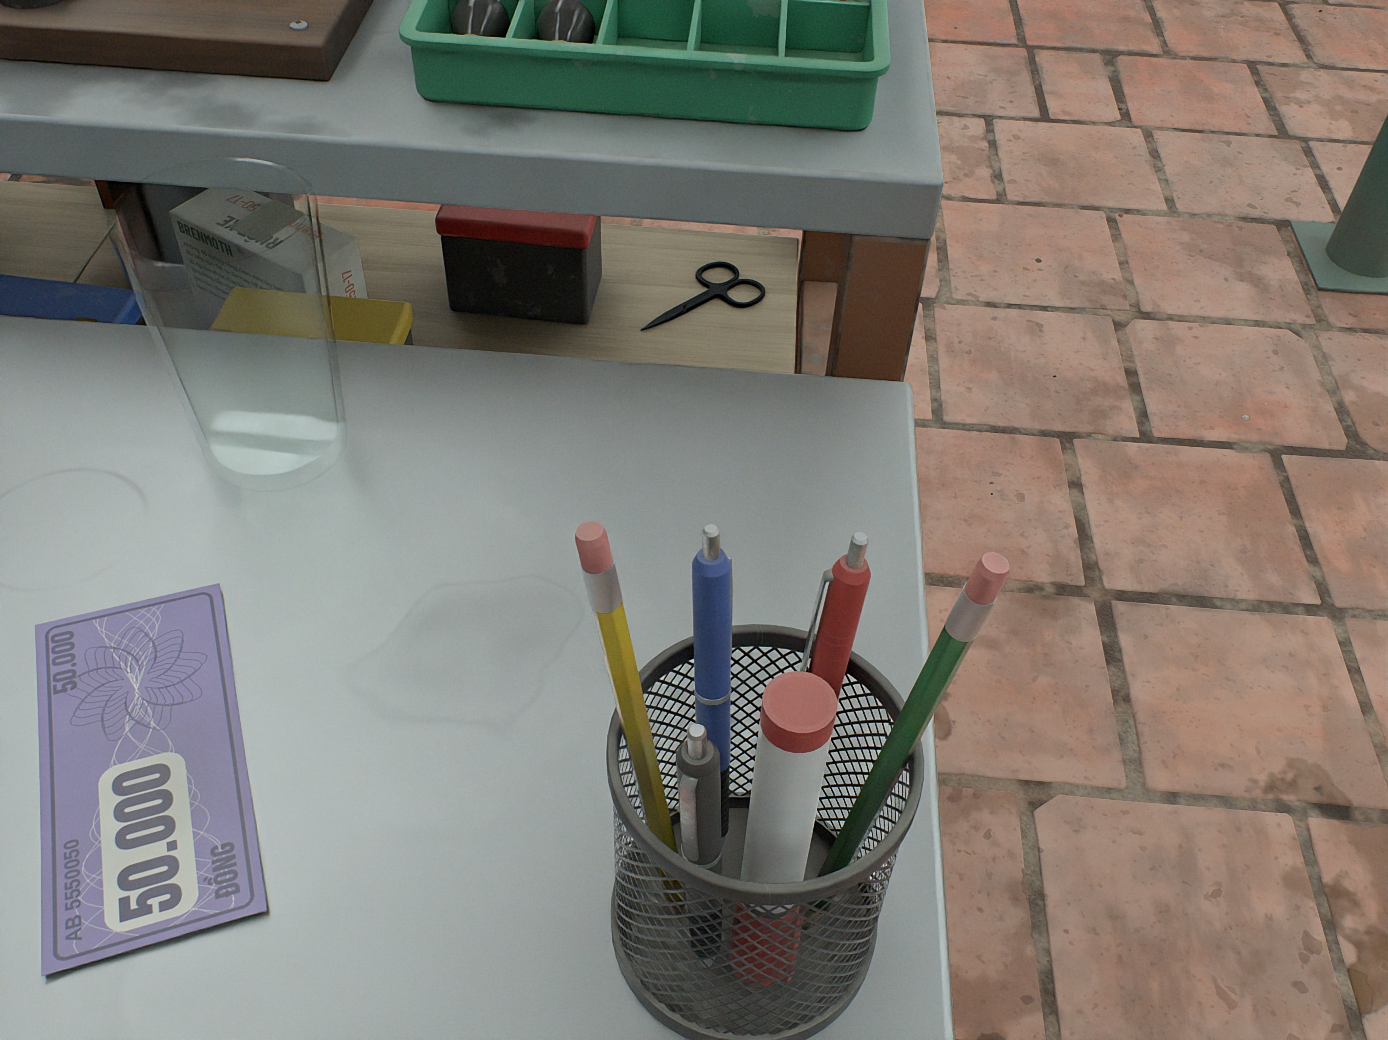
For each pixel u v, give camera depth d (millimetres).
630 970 382
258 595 487
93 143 553
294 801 428
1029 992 1180
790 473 543
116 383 566
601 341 979
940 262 1966
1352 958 1213
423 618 483
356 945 394
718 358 970
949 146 2197
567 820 426
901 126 566
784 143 553
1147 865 1273
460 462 540
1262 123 2289
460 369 581
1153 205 2093
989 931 1220
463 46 539
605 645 302
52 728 443
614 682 312
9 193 1085
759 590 498
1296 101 2350
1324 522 1610
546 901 406
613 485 534
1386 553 1577
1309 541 1589
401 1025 378
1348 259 1965
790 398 576
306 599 487
